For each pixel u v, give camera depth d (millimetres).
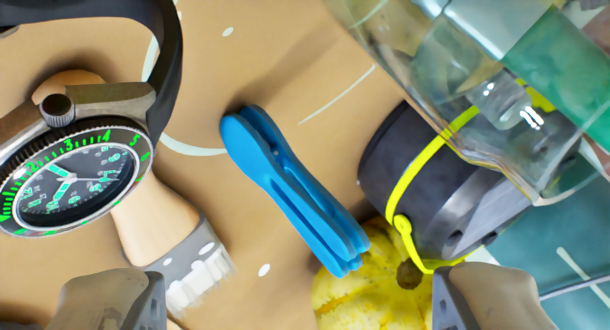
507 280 124
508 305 116
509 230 662
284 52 377
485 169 468
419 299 550
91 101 211
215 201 438
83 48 296
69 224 233
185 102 358
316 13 371
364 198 567
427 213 484
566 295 641
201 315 537
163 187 373
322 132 457
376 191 511
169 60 235
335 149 483
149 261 404
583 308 635
